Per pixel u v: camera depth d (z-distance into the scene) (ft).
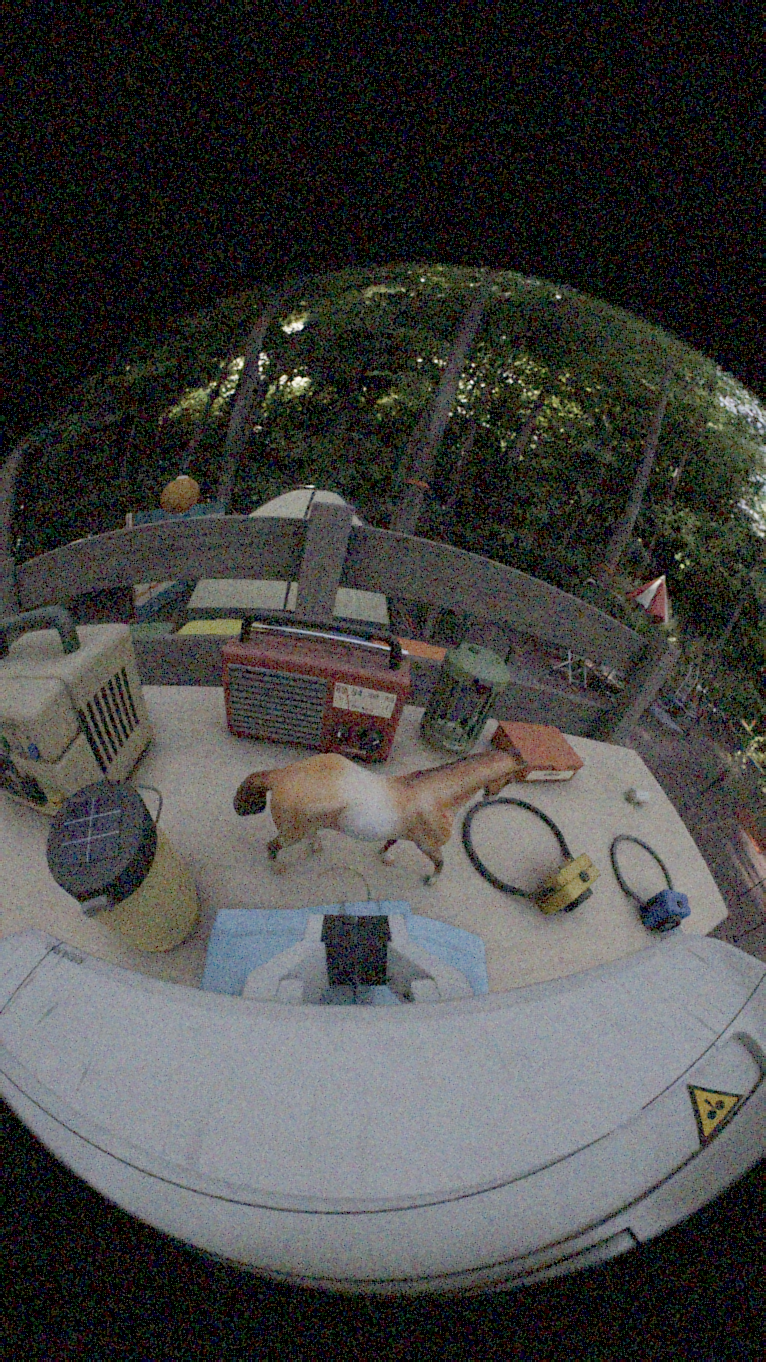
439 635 9.220
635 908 1.140
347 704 1.086
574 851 1.283
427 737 1.422
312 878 0.911
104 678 0.632
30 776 0.480
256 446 18.059
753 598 14.180
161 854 0.526
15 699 0.339
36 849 0.557
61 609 0.417
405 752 1.418
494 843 1.198
